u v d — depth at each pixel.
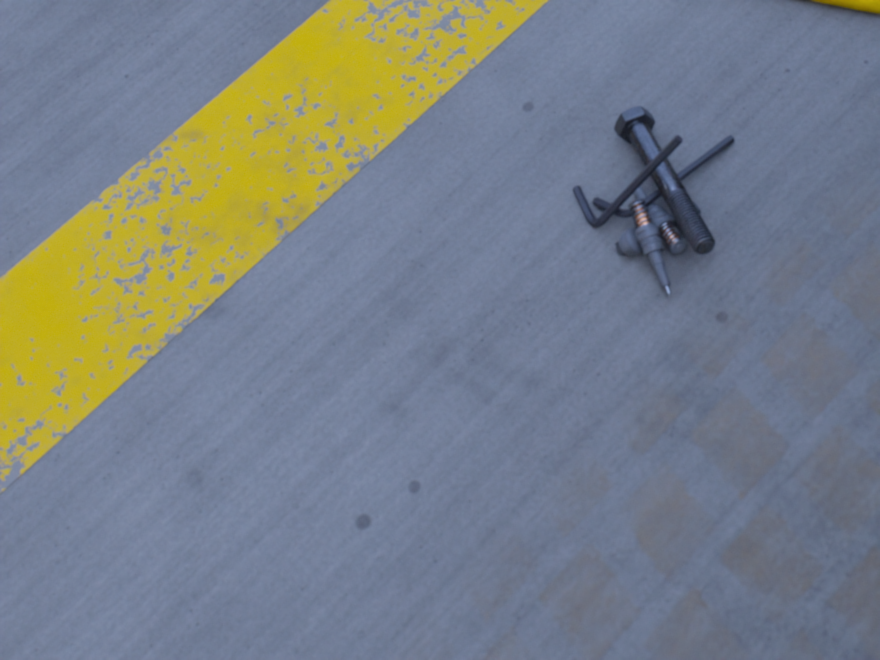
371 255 0.941
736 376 0.871
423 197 0.957
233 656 0.830
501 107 0.983
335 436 0.884
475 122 0.980
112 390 0.918
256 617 0.839
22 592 0.864
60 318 0.947
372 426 0.885
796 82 0.964
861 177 0.925
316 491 0.869
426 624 0.824
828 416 0.853
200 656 0.832
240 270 0.947
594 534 0.836
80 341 0.937
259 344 0.921
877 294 0.885
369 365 0.904
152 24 1.055
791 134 0.946
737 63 0.977
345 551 0.850
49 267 0.967
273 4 1.050
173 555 0.862
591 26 1.007
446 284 0.924
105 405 0.914
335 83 1.009
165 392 0.913
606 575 0.825
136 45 1.048
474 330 0.906
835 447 0.843
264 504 0.870
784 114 0.954
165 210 0.977
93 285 0.956
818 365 0.868
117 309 0.945
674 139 0.891
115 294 0.950
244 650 0.831
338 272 0.938
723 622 0.805
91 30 1.059
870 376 0.861
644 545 0.830
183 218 0.972
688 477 0.845
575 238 0.929
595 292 0.909
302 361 0.911
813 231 0.910
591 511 0.843
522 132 0.972
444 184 0.960
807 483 0.835
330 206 0.963
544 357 0.892
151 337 0.932
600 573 0.826
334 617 0.833
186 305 0.940
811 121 0.949
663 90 0.974
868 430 0.846
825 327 0.879
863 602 0.801
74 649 0.844
